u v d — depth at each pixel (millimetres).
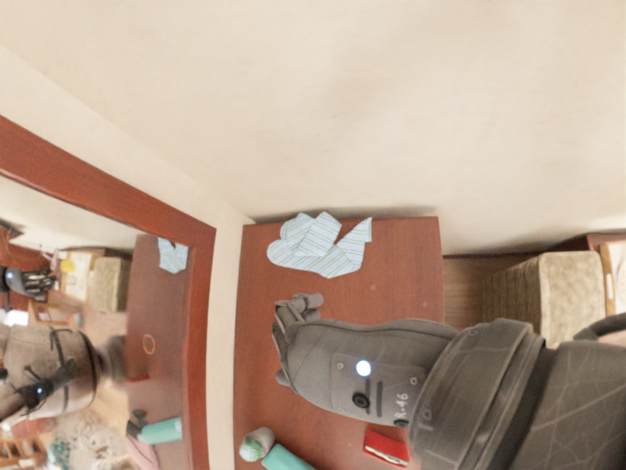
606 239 507
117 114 260
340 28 167
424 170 401
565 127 202
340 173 442
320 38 179
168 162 404
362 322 519
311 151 377
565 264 528
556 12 76
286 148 371
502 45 138
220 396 523
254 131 329
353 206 596
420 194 498
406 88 230
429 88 222
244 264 637
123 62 179
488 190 434
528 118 218
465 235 769
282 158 401
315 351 103
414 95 238
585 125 179
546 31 100
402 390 76
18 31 78
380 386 80
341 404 93
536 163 304
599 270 467
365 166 411
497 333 56
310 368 103
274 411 522
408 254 523
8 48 87
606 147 192
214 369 516
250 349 578
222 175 462
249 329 591
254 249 638
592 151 217
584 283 485
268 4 144
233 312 618
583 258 501
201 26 159
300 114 292
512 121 234
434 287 489
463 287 1105
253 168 436
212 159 403
